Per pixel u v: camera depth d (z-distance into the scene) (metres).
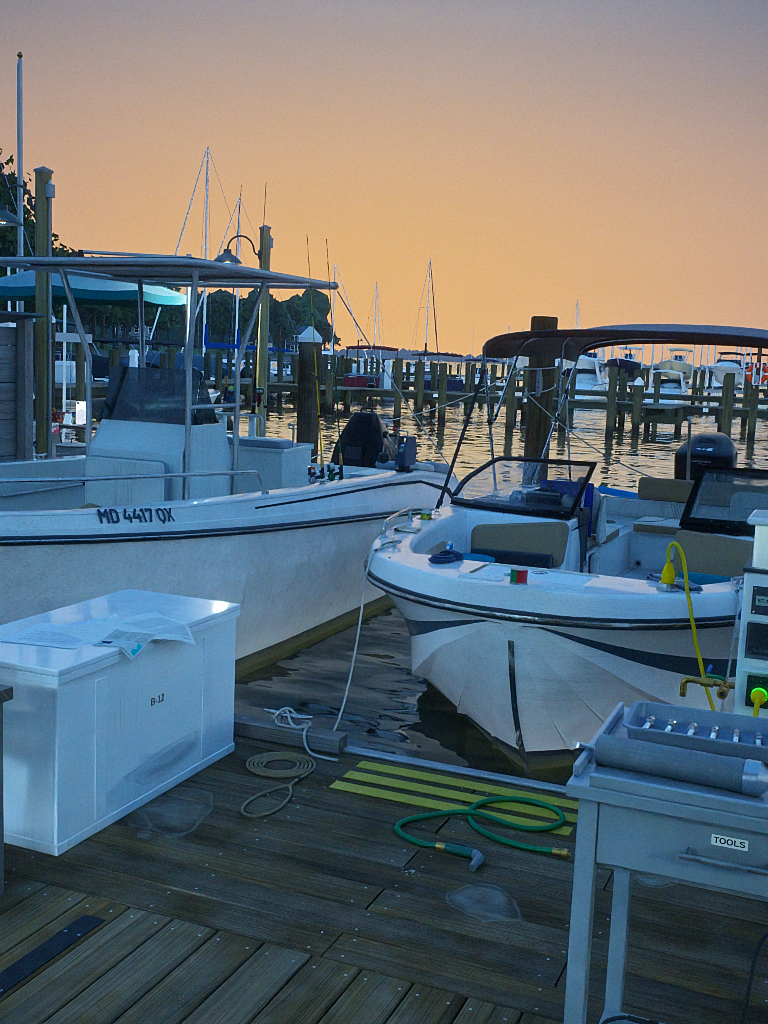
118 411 10.231
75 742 3.532
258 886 3.355
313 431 12.459
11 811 3.551
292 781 4.190
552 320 11.032
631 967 2.988
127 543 5.486
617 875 2.398
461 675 4.989
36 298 8.772
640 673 4.768
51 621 4.001
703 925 3.230
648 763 1.987
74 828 3.568
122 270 7.529
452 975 2.913
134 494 7.121
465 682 5.004
